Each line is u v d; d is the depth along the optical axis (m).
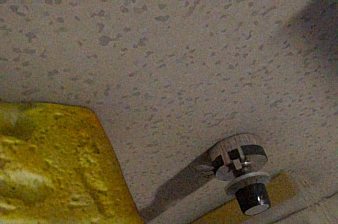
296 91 0.203
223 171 0.226
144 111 0.186
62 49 0.144
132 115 0.186
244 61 0.174
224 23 0.153
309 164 0.284
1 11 0.125
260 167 0.234
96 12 0.134
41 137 0.151
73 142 0.155
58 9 0.130
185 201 0.284
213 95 0.189
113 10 0.135
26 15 0.129
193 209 0.300
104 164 0.153
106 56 0.152
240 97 0.196
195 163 0.241
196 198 0.285
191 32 0.152
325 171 0.303
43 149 0.148
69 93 0.163
